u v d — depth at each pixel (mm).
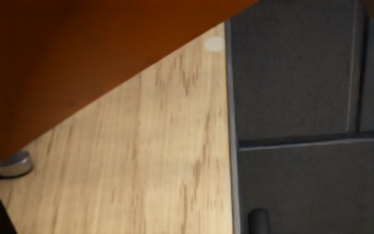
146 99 269
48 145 253
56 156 249
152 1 53
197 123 258
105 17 50
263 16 522
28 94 55
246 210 704
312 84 580
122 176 240
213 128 255
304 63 561
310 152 644
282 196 691
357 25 539
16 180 241
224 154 246
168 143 251
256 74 567
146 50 64
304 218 721
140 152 248
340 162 658
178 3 57
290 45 546
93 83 63
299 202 700
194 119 259
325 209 712
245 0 68
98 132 257
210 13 65
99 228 224
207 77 277
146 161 245
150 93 271
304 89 583
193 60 285
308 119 611
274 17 523
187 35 67
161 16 57
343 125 620
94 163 245
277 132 621
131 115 262
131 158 246
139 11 53
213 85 273
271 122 611
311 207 708
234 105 266
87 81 62
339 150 645
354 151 648
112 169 243
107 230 224
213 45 292
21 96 55
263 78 571
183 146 249
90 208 230
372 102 600
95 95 68
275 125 614
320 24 532
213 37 296
